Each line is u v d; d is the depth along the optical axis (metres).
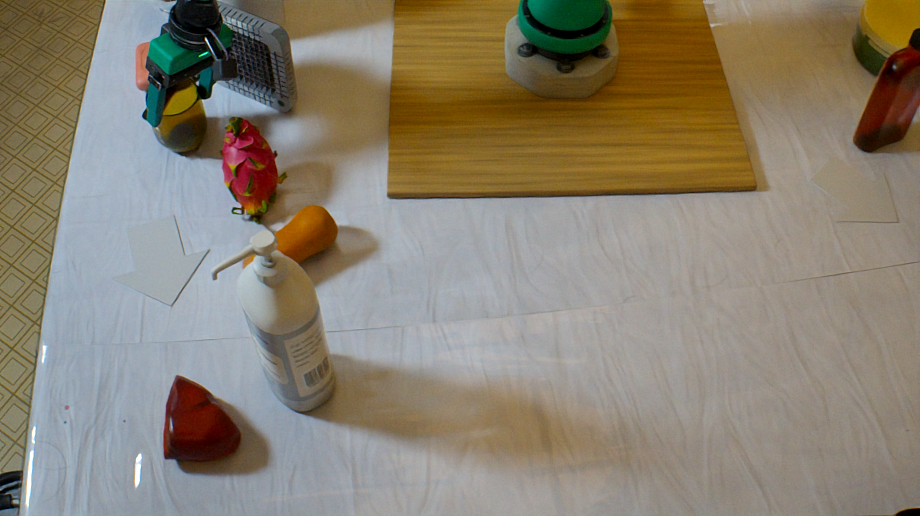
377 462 1.007
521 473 1.025
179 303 1.106
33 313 1.803
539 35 1.383
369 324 1.132
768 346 1.190
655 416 1.100
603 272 1.240
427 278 1.194
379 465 1.005
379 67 1.448
